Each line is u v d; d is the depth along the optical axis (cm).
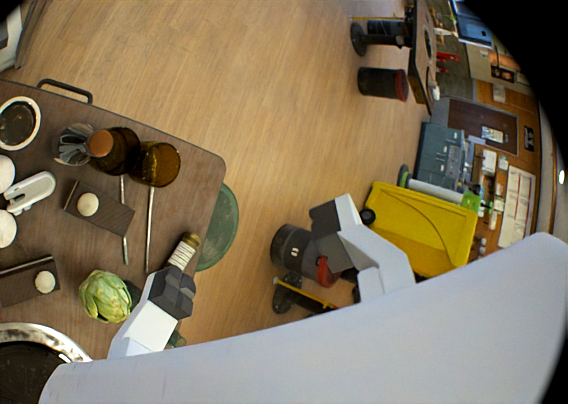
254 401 5.8
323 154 229.9
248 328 227.4
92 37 87.1
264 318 239.1
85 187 43.6
